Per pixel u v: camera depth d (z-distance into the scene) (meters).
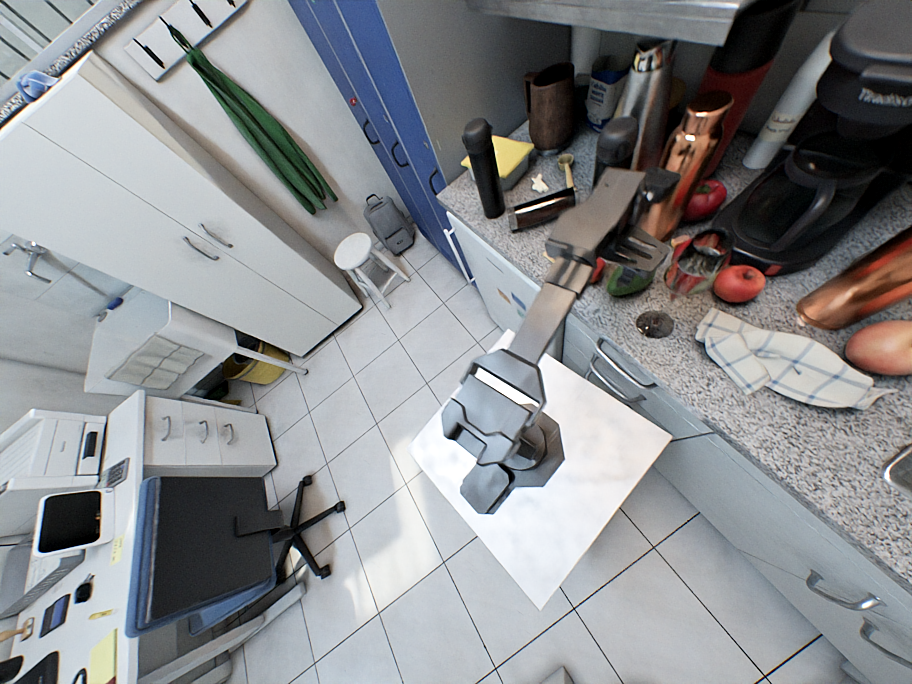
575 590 1.120
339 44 0.913
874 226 0.503
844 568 0.509
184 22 1.103
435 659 1.185
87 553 1.074
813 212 0.400
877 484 0.389
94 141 0.920
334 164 1.726
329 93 1.489
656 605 1.031
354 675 1.259
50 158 0.897
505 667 1.103
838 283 0.421
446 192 0.932
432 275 2.019
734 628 0.950
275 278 1.555
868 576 0.469
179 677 1.294
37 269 1.353
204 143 1.369
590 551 1.150
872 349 0.402
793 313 0.494
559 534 0.616
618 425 0.657
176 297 1.358
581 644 1.057
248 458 1.664
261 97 1.366
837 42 0.313
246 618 1.520
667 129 0.657
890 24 0.296
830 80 0.338
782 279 0.519
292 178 1.553
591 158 0.781
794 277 0.514
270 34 1.249
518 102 0.886
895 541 0.365
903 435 0.398
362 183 1.890
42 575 1.097
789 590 0.784
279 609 1.441
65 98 0.839
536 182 0.797
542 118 0.745
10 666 0.952
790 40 0.521
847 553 0.474
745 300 0.503
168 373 1.448
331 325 2.006
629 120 0.472
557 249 0.337
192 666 1.212
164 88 1.196
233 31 1.191
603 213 0.313
